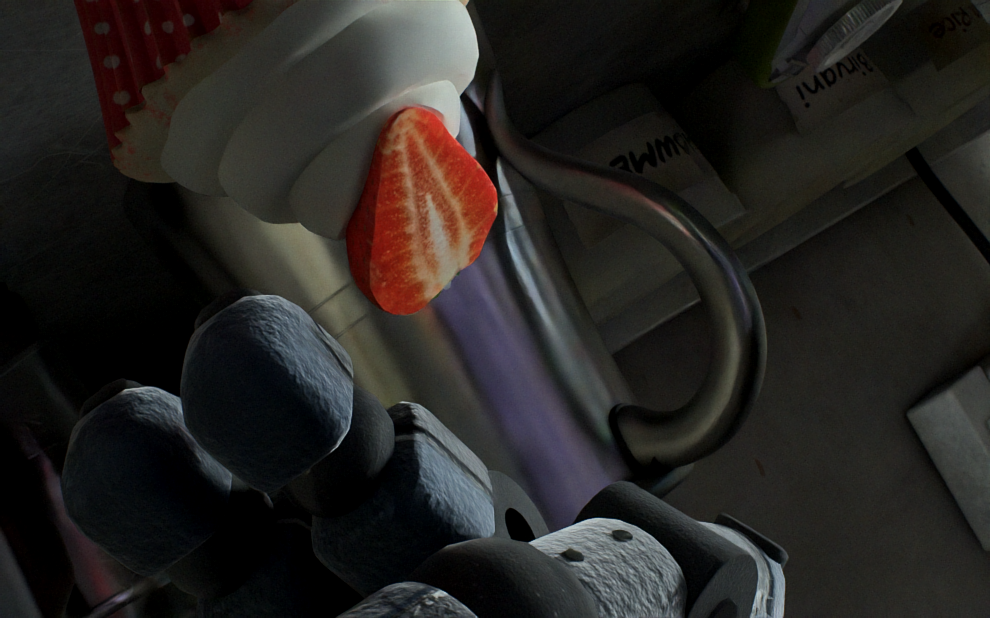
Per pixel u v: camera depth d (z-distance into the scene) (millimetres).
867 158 788
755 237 797
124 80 229
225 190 241
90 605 422
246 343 160
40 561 363
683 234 349
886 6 571
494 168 374
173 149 234
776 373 816
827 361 847
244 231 361
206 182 242
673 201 352
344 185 234
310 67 225
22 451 431
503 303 364
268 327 163
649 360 759
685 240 349
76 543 426
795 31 557
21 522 366
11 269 384
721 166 720
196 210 364
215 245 366
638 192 354
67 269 410
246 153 230
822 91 701
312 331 168
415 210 240
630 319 742
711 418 354
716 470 755
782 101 701
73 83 305
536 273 373
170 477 168
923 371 899
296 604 178
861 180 918
